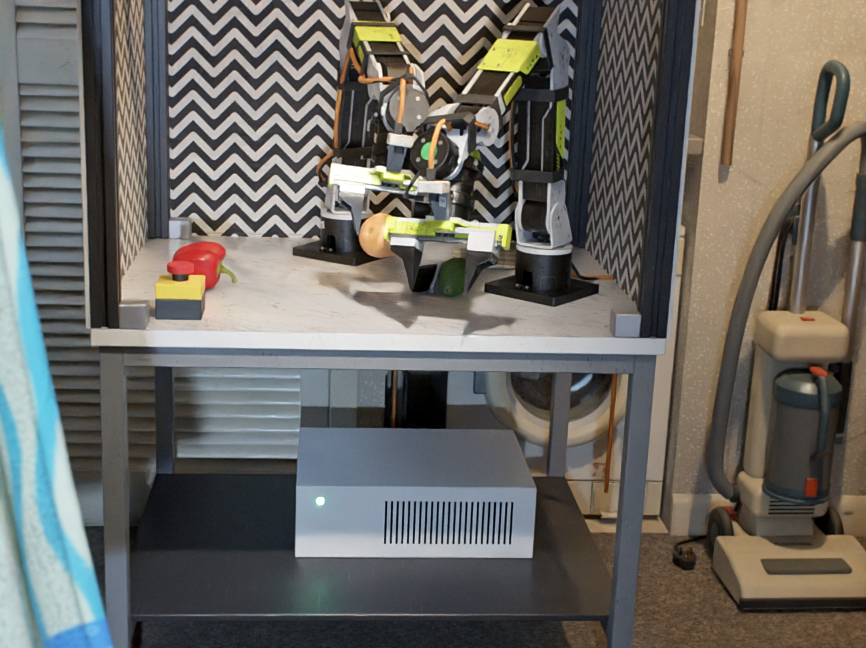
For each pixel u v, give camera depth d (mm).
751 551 2793
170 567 2282
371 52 2116
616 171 2375
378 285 2273
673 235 1974
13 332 910
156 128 2526
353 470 2384
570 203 2615
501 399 2977
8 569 907
